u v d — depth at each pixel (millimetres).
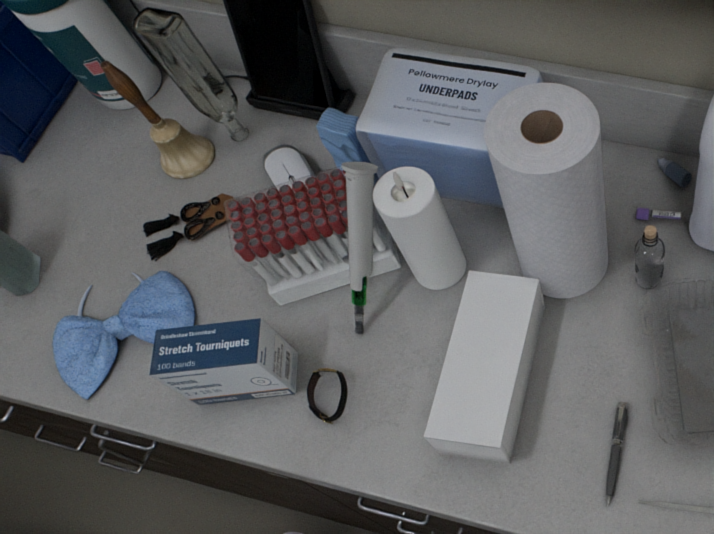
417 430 805
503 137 659
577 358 830
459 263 854
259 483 1220
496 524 762
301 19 877
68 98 1012
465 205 916
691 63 814
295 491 1182
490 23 838
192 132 980
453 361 765
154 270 899
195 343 754
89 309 882
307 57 914
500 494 774
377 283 879
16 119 951
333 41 909
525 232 743
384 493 780
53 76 987
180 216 921
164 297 856
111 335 844
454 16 842
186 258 904
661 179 919
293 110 969
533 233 737
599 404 808
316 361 843
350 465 793
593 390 815
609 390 814
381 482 785
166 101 1003
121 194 946
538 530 758
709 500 762
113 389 840
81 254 913
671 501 764
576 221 723
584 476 778
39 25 865
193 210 927
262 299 877
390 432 806
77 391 833
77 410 832
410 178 747
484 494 775
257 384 791
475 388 753
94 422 846
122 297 886
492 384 753
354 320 861
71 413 831
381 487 782
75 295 890
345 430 809
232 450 805
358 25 897
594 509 764
